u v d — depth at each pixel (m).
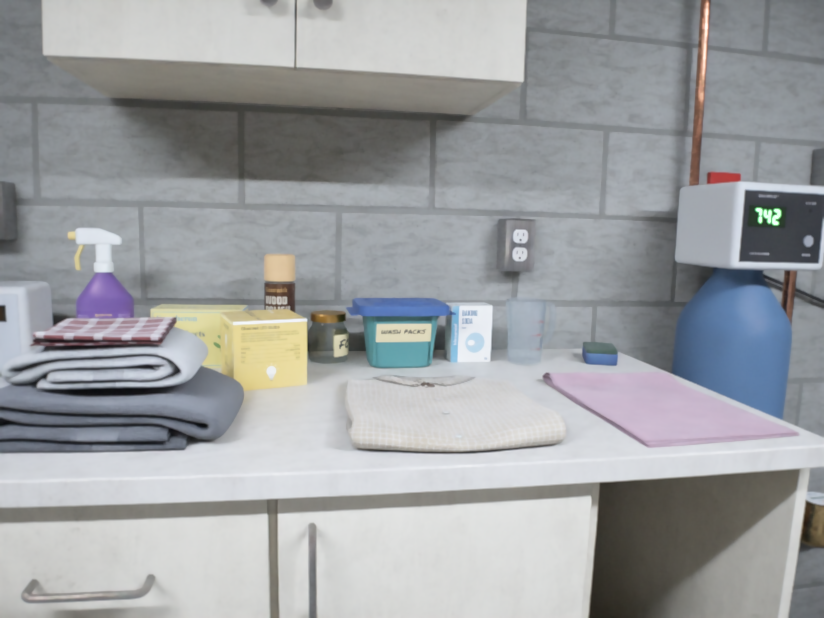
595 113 1.387
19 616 0.682
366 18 0.969
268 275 1.181
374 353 1.180
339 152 1.304
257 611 0.730
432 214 1.359
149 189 1.250
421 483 0.715
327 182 1.309
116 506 0.684
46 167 1.211
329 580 0.740
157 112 1.232
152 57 0.924
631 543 1.320
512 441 0.764
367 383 1.021
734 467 0.787
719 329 1.244
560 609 0.801
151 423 0.740
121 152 1.231
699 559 1.085
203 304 1.302
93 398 0.752
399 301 1.198
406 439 0.750
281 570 0.727
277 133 1.277
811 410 1.604
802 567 1.674
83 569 0.687
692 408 0.958
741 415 0.924
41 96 1.191
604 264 1.442
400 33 0.981
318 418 0.881
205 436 0.747
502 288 1.409
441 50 0.996
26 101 1.188
